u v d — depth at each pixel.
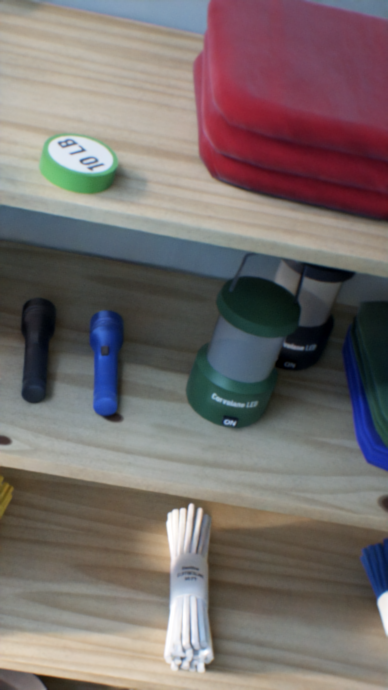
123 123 1.640
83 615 2.073
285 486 1.795
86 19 1.811
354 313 2.102
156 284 2.056
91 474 1.753
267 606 2.158
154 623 2.089
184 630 2.012
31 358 1.831
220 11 1.668
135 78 1.724
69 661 2.006
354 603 2.199
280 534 2.278
